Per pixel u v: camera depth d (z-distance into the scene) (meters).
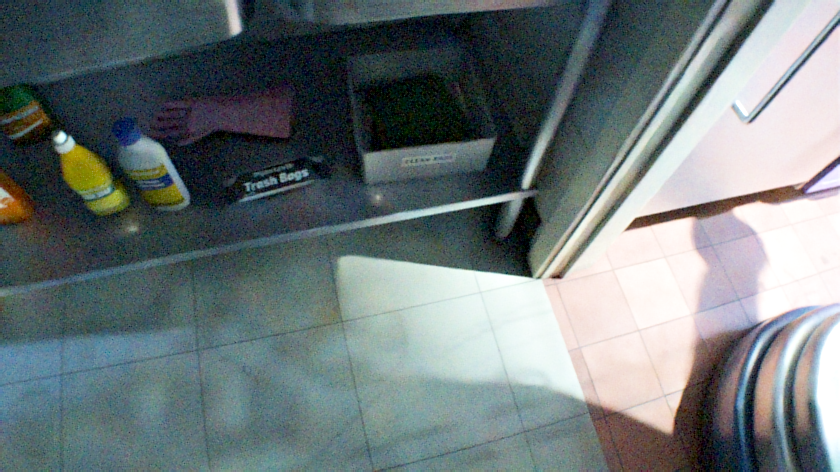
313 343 1.007
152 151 0.736
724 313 1.103
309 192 0.910
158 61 1.045
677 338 1.067
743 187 1.053
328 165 0.941
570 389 0.999
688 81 0.574
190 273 1.055
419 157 0.878
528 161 0.880
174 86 1.012
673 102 0.609
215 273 1.060
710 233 1.207
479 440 0.941
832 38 0.622
